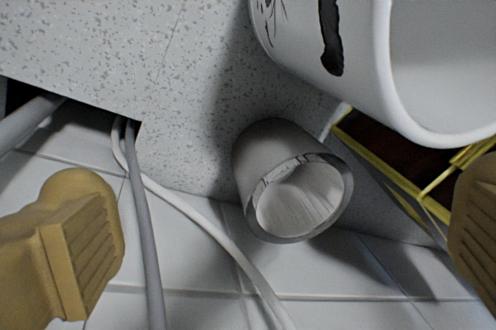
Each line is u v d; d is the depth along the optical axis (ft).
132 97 0.564
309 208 0.626
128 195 0.607
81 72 0.510
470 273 0.245
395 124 0.264
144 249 0.385
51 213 0.235
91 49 0.494
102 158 0.677
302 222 0.606
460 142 0.303
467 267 0.252
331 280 0.700
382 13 0.193
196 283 0.489
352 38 0.230
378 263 0.919
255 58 0.592
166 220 0.598
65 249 0.214
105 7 0.464
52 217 0.223
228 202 0.798
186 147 0.666
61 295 0.222
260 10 0.452
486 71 0.365
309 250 0.780
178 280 0.476
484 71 0.367
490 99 0.339
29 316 0.189
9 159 0.517
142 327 0.374
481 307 1.015
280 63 0.529
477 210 0.238
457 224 0.275
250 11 0.514
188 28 0.522
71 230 0.221
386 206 1.044
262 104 0.658
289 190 0.699
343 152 0.820
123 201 0.582
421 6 0.486
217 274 0.533
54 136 0.655
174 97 0.590
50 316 0.213
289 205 0.658
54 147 0.619
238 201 0.811
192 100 0.605
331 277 0.712
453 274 1.189
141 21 0.493
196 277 0.501
